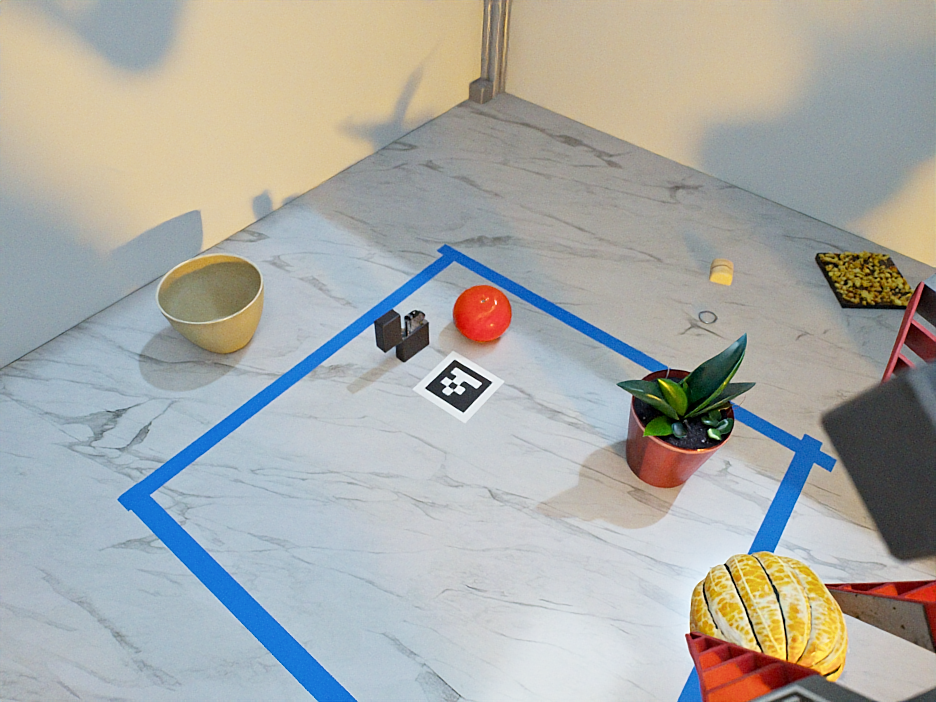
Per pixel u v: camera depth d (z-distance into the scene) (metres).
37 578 0.500
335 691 0.455
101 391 0.620
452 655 0.474
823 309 0.736
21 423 0.593
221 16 0.635
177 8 0.597
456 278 0.747
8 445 0.577
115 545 0.519
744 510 0.562
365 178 0.873
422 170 0.891
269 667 0.464
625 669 0.472
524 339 0.687
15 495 0.545
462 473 0.576
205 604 0.491
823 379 0.666
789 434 0.617
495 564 0.521
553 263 0.771
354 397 0.627
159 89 0.621
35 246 0.601
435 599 0.501
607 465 0.587
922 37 0.671
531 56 0.980
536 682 0.464
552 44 0.946
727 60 0.805
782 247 0.808
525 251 0.784
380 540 0.531
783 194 0.859
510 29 0.976
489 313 0.646
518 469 0.581
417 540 0.532
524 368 0.660
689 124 0.885
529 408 0.627
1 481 0.553
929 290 0.279
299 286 0.728
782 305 0.738
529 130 0.973
